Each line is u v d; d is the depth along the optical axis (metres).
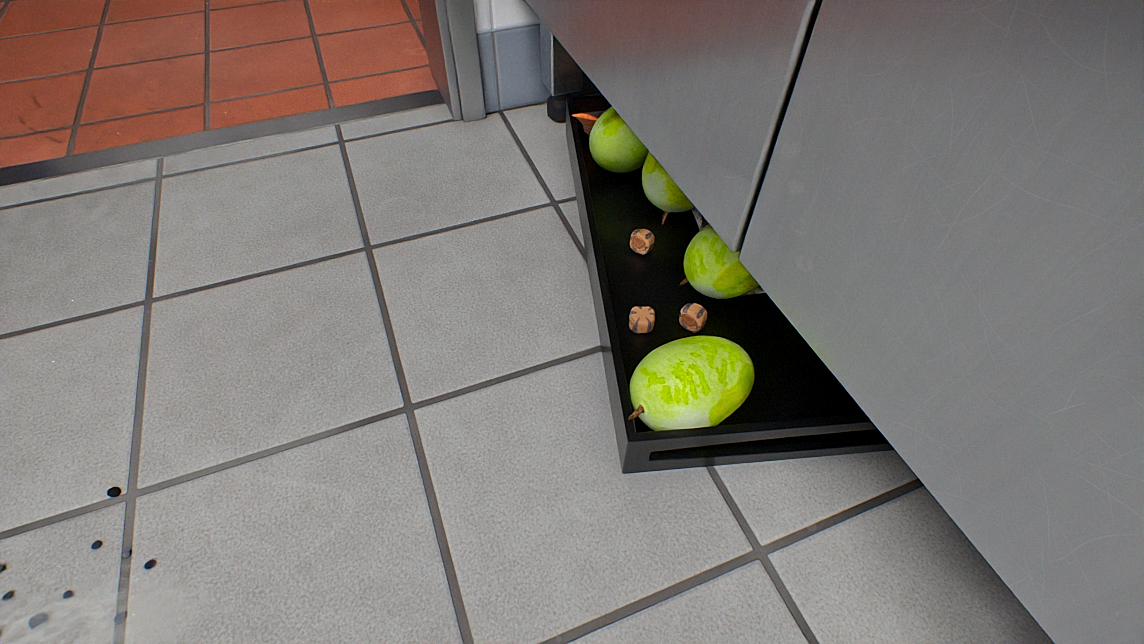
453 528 0.402
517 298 0.539
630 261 0.561
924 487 0.425
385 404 0.464
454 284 0.549
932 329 0.231
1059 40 0.163
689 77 0.344
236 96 0.760
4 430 0.446
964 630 0.364
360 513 0.408
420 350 0.499
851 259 0.262
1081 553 0.199
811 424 0.400
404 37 0.872
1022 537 0.219
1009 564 0.228
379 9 0.934
